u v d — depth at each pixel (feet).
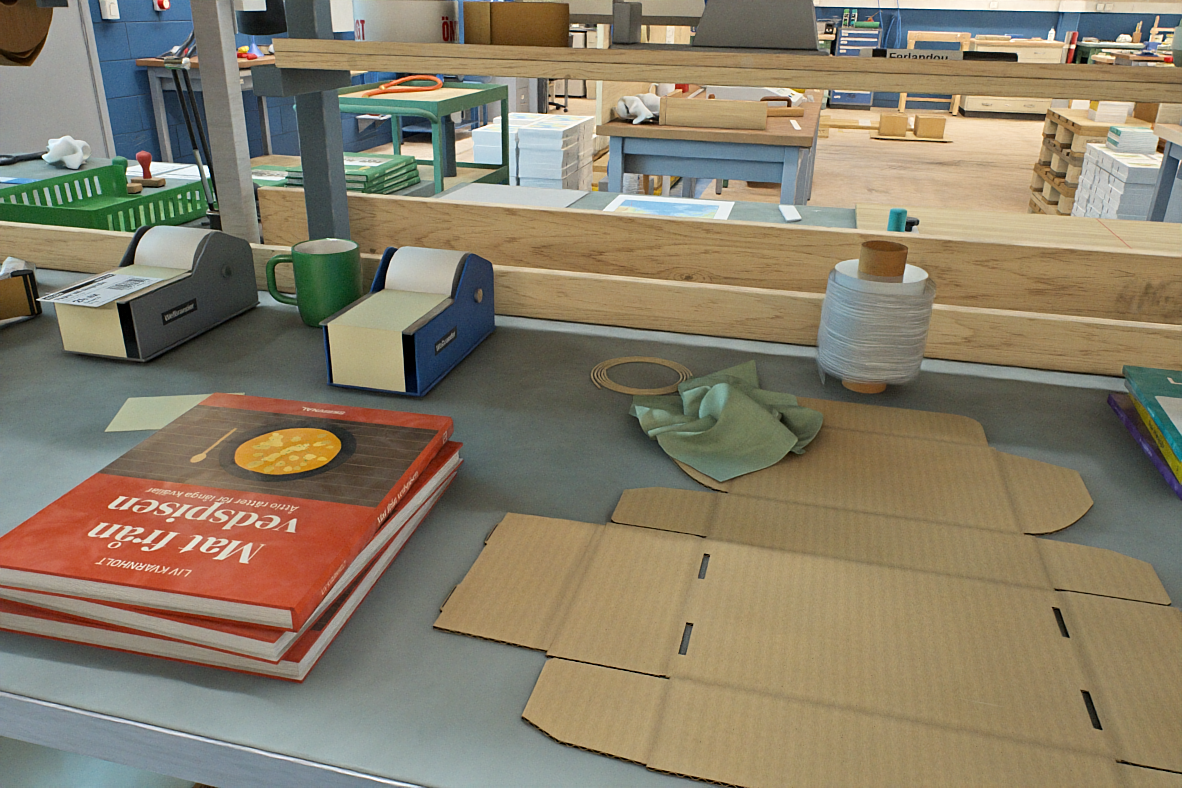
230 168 4.091
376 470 2.195
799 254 3.699
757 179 10.269
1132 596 2.058
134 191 5.941
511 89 32.790
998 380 3.262
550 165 15.857
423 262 3.302
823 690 1.758
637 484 2.512
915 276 2.975
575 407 2.978
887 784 1.549
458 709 1.707
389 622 1.940
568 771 1.575
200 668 1.797
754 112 10.017
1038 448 2.764
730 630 1.920
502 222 3.965
